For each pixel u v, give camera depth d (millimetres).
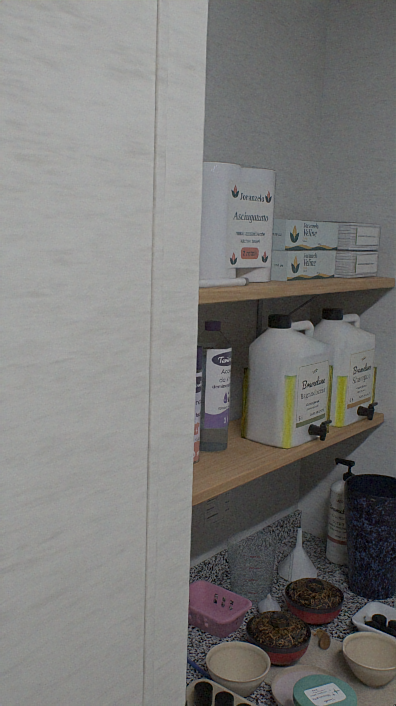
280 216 1755
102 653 597
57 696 561
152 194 570
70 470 539
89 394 544
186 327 627
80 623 571
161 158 567
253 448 1480
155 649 655
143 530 618
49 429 517
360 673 1288
